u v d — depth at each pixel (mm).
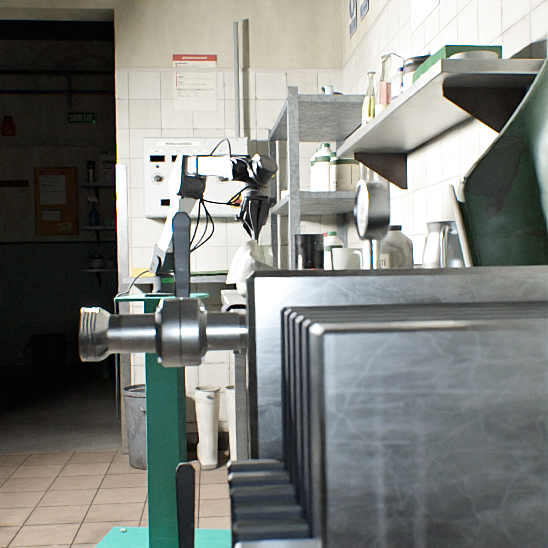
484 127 1843
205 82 3683
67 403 5041
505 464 492
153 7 3663
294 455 633
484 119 1592
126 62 3654
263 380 756
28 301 6352
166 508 2285
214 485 3131
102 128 6391
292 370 636
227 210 3577
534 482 494
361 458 484
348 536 483
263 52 3713
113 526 2661
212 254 3698
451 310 643
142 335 839
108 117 6394
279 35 3720
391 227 2206
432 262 1513
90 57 6375
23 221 6340
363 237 780
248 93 3705
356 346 483
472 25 1912
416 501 487
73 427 4294
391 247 2174
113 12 3697
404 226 2610
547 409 495
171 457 2280
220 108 3693
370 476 484
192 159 2144
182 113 3677
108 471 3368
